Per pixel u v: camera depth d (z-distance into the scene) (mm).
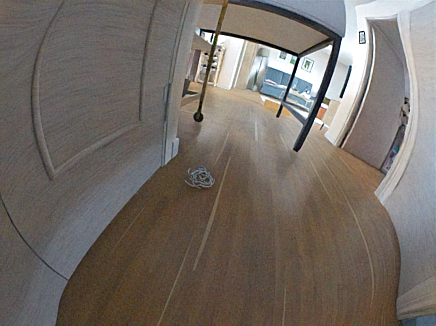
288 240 374
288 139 1140
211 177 522
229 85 3095
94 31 108
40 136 96
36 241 87
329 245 371
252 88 4778
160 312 181
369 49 780
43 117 96
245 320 192
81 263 195
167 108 394
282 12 545
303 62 4390
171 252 289
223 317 195
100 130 206
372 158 1426
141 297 194
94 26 101
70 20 53
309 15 494
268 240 365
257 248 341
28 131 77
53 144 124
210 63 748
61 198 151
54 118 115
